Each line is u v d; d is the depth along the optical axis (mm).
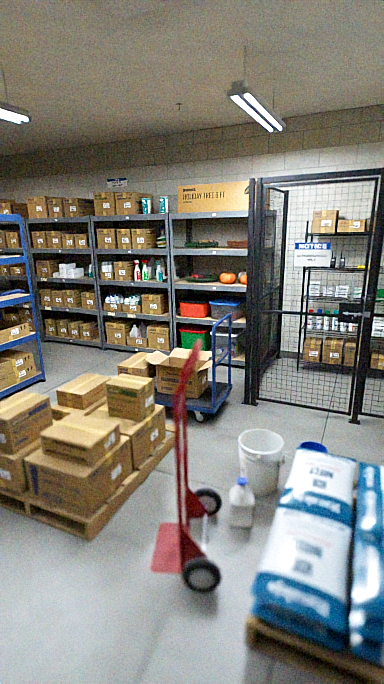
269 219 4871
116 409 2844
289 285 5001
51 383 4611
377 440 3254
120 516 2467
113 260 6058
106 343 5754
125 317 5984
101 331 5750
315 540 1815
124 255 5945
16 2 2106
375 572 1555
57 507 2364
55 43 2566
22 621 1834
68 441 2285
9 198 6601
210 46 2651
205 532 2188
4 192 6611
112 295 5667
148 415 2863
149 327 5377
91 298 5669
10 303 4117
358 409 3491
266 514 2455
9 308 6662
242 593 1939
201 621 1809
